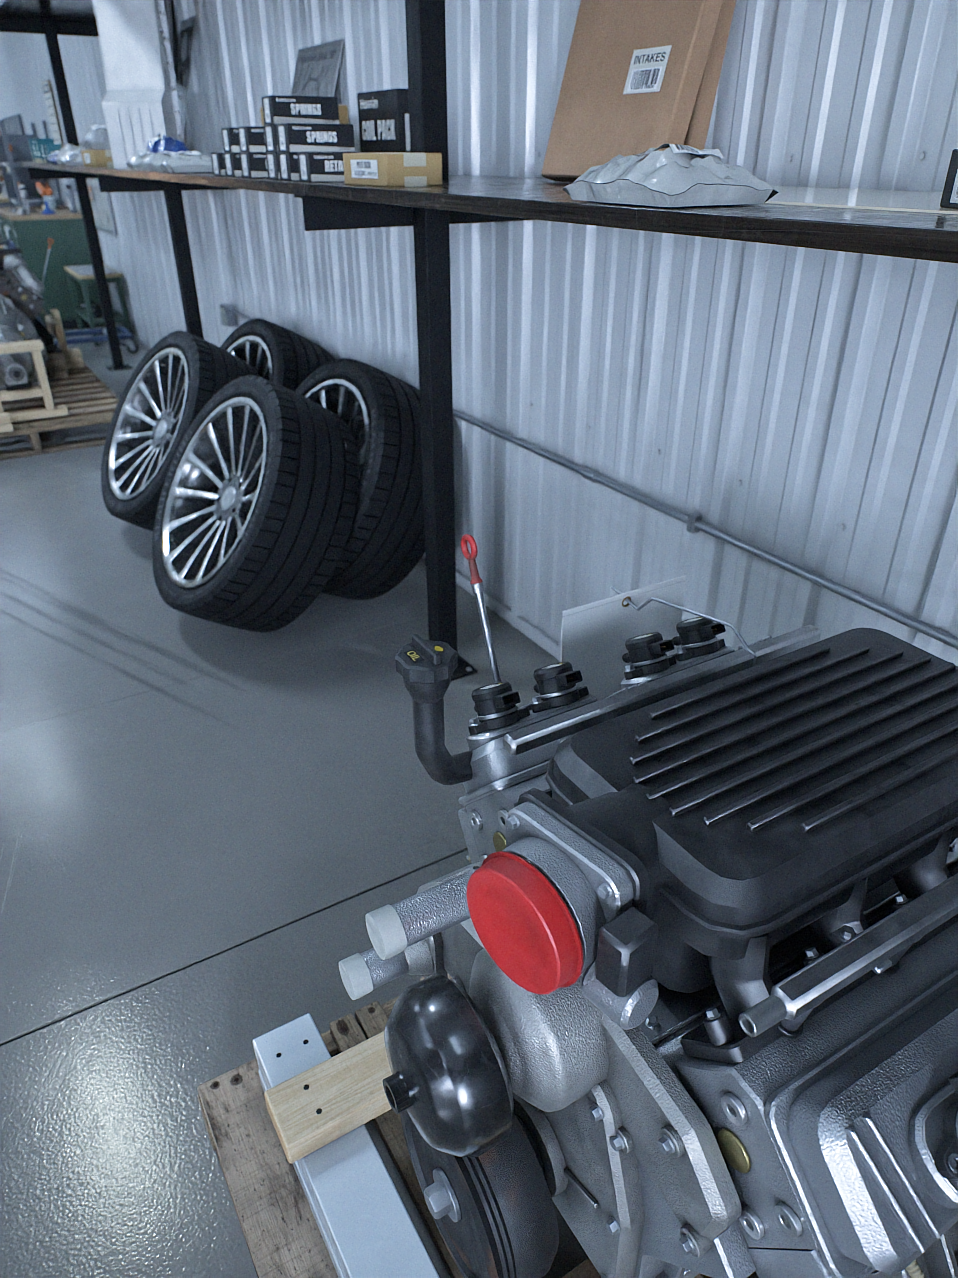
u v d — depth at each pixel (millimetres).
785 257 1593
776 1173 602
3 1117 1389
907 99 1315
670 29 1485
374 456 2519
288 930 1719
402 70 2559
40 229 7094
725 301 1742
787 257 1583
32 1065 1468
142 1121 1382
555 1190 816
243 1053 1486
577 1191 807
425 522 2357
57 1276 1192
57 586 3083
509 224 2290
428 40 1790
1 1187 1295
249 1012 1556
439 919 724
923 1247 546
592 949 626
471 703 2421
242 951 1675
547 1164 817
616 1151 723
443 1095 657
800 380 1636
